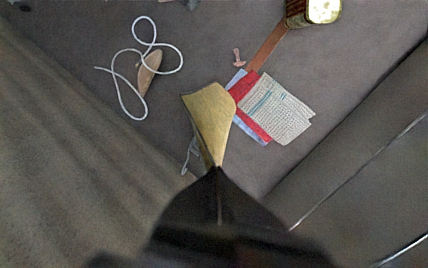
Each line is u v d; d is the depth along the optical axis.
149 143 0.407
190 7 0.076
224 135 0.140
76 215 0.218
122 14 0.409
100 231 0.217
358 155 0.239
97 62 0.450
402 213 0.174
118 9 0.411
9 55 0.412
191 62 0.368
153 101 0.409
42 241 0.184
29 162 0.241
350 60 0.281
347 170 0.241
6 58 0.397
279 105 0.296
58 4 0.471
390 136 0.219
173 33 0.374
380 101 0.253
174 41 0.375
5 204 0.193
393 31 0.261
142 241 0.232
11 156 0.236
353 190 0.221
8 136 0.256
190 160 0.396
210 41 0.350
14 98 0.317
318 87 0.300
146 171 0.333
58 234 0.195
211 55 0.353
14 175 0.220
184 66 0.374
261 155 0.344
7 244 0.170
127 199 0.269
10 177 0.216
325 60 0.292
